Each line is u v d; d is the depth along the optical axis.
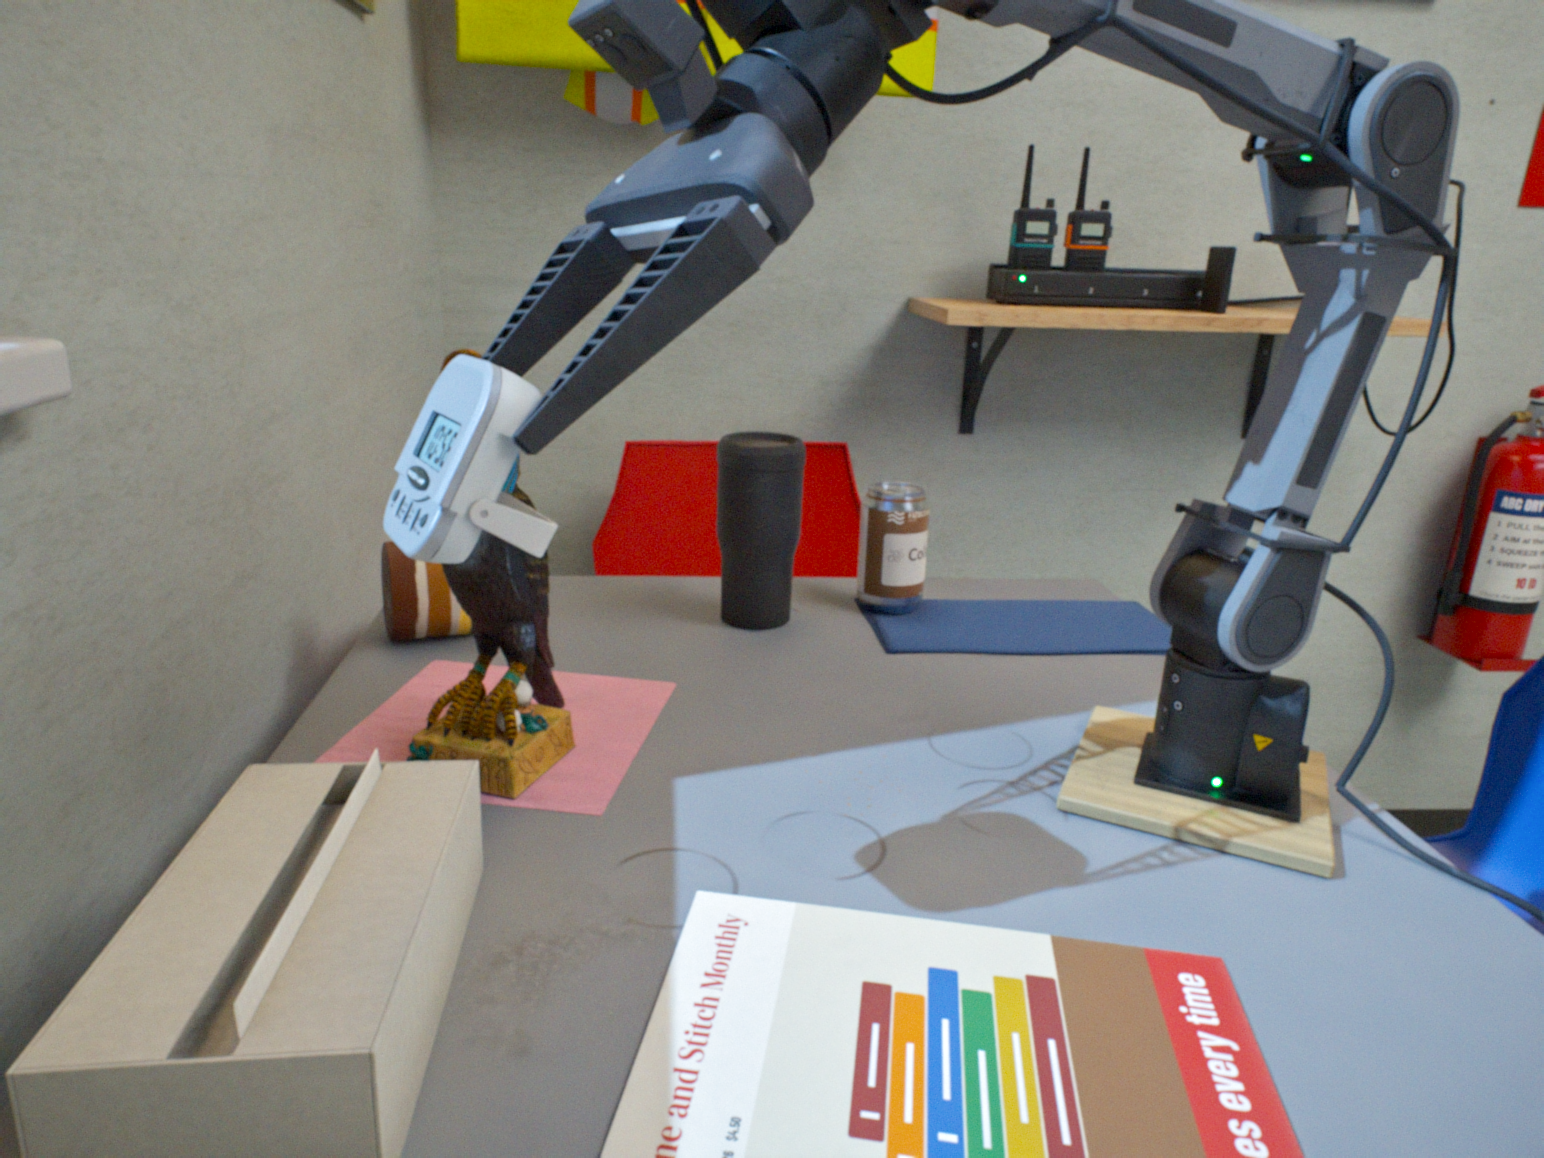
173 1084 0.375
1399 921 0.597
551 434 0.419
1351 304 0.622
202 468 0.757
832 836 0.653
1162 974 0.539
